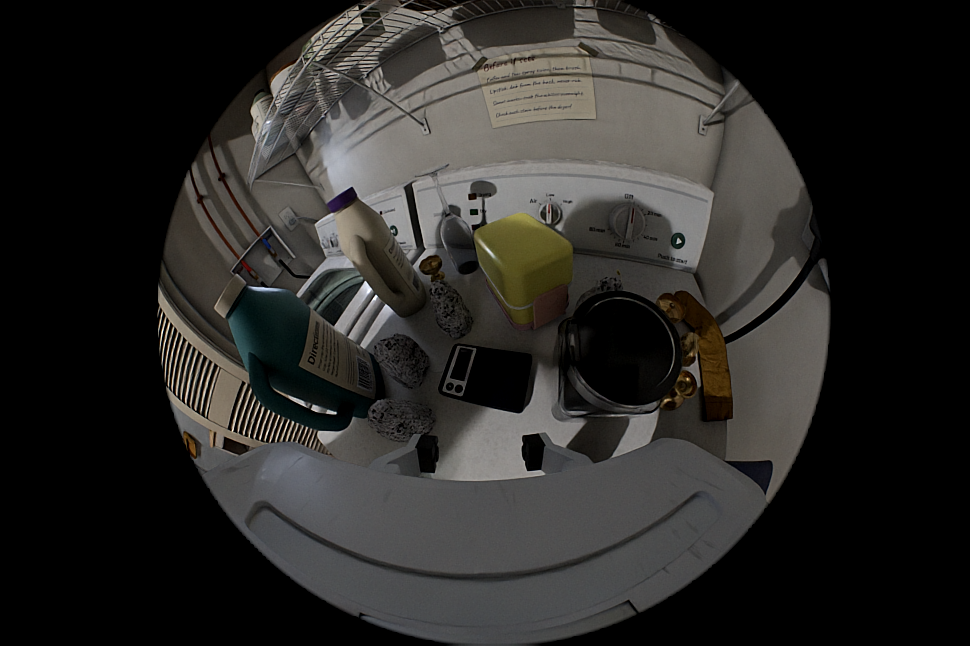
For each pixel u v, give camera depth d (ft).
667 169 0.928
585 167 0.880
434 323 1.107
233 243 1.013
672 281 0.930
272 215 1.523
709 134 0.467
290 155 1.379
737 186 0.478
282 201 1.605
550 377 0.796
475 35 0.469
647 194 0.815
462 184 1.205
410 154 1.528
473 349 0.892
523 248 0.719
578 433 0.630
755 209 0.375
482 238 0.825
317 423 0.436
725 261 0.788
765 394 0.297
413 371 0.812
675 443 0.171
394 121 1.208
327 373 0.560
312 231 2.294
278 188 1.451
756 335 0.468
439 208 1.373
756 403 0.347
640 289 0.954
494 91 0.903
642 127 0.772
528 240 0.746
